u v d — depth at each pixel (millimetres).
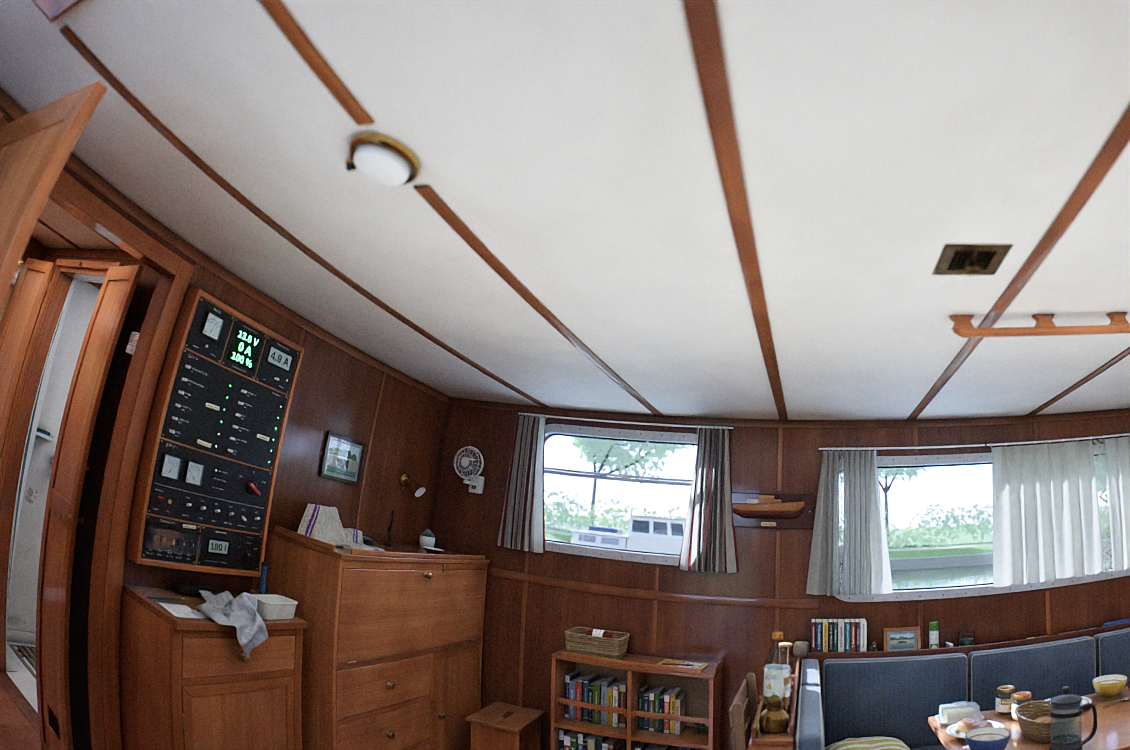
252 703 904
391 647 1559
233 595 1162
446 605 1983
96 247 1249
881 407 2578
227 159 861
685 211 1085
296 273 1388
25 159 411
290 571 1370
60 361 1309
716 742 1979
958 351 1840
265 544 1341
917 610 2404
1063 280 1352
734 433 2811
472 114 816
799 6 663
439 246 1218
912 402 2493
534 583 2410
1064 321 1607
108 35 502
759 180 994
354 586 1456
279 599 1234
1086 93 777
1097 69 732
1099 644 2102
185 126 749
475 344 1902
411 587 1776
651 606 2396
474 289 1444
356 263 1312
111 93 617
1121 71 731
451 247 1223
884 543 2532
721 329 1662
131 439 911
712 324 1626
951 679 2064
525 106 808
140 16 498
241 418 1349
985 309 1516
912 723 1973
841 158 937
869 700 2028
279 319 1640
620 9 658
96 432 941
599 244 1205
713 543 2522
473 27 661
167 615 748
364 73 710
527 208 1072
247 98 715
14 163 411
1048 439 2787
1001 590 2432
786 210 1081
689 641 2323
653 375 2143
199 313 1207
